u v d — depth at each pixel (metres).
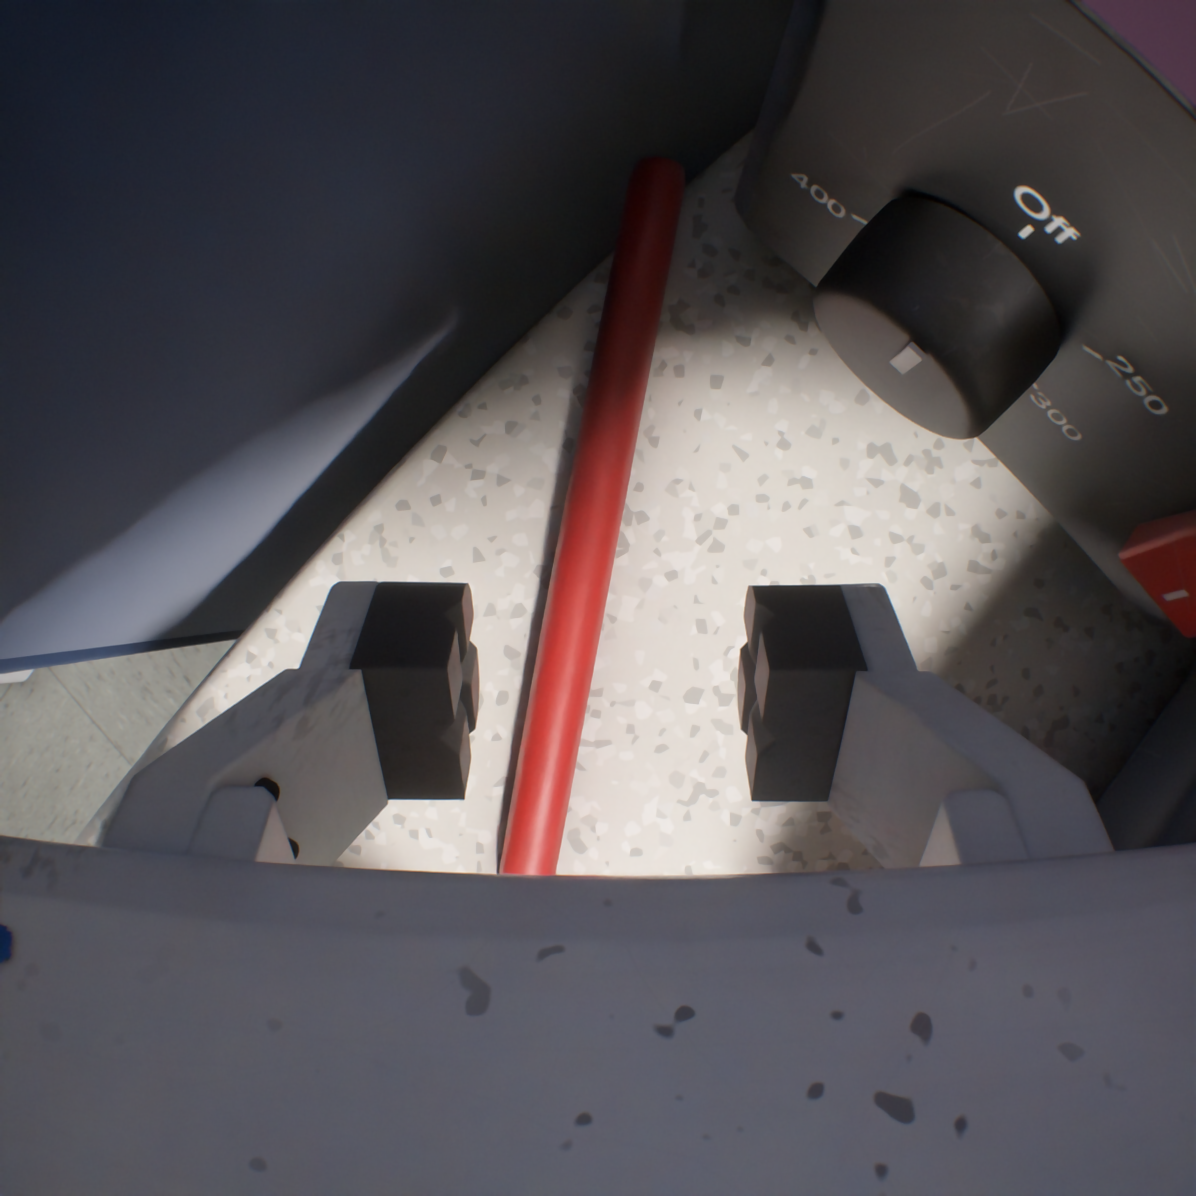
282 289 0.113
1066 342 0.096
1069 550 0.161
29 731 1.071
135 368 0.098
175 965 0.051
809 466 0.161
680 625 0.162
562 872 0.164
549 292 0.218
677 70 0.157
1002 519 0.161
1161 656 0.162
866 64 0.079
